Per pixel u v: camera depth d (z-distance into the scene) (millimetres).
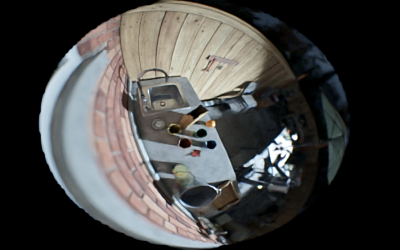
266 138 2325
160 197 313
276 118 3023
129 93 556
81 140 72
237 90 1857
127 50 316
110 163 161
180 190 433
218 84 1373
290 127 2894
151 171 442
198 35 362
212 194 443
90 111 137
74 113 62
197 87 1315
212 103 1916
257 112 2563
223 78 1202
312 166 2011
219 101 1966
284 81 1697
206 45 506
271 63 813
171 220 152
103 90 210
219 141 749
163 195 373
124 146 311
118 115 345
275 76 1320
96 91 169
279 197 1631
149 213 117
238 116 2179
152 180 405
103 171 113
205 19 169
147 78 763
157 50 445
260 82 1597
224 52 622
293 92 2820
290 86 2388
